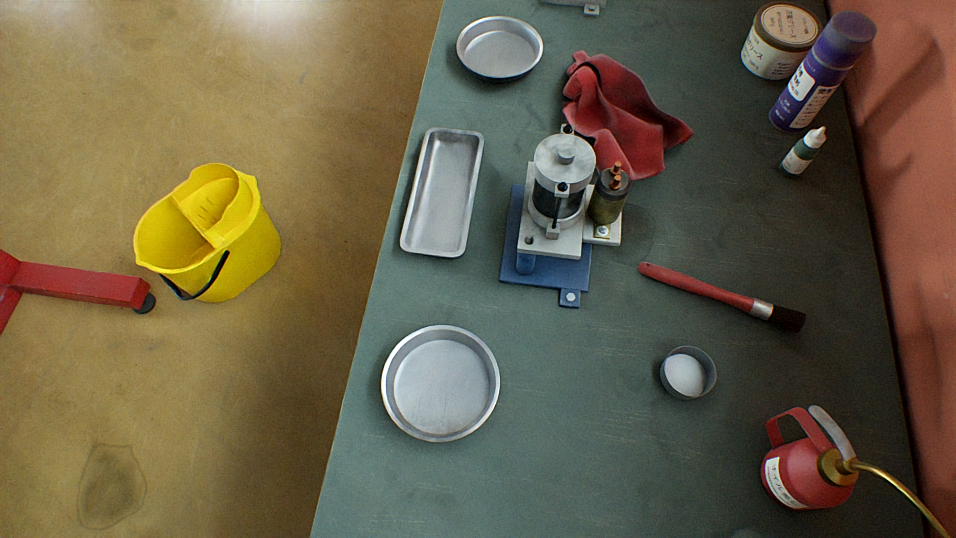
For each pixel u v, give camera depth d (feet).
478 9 3.493
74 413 4.983
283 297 5.484
